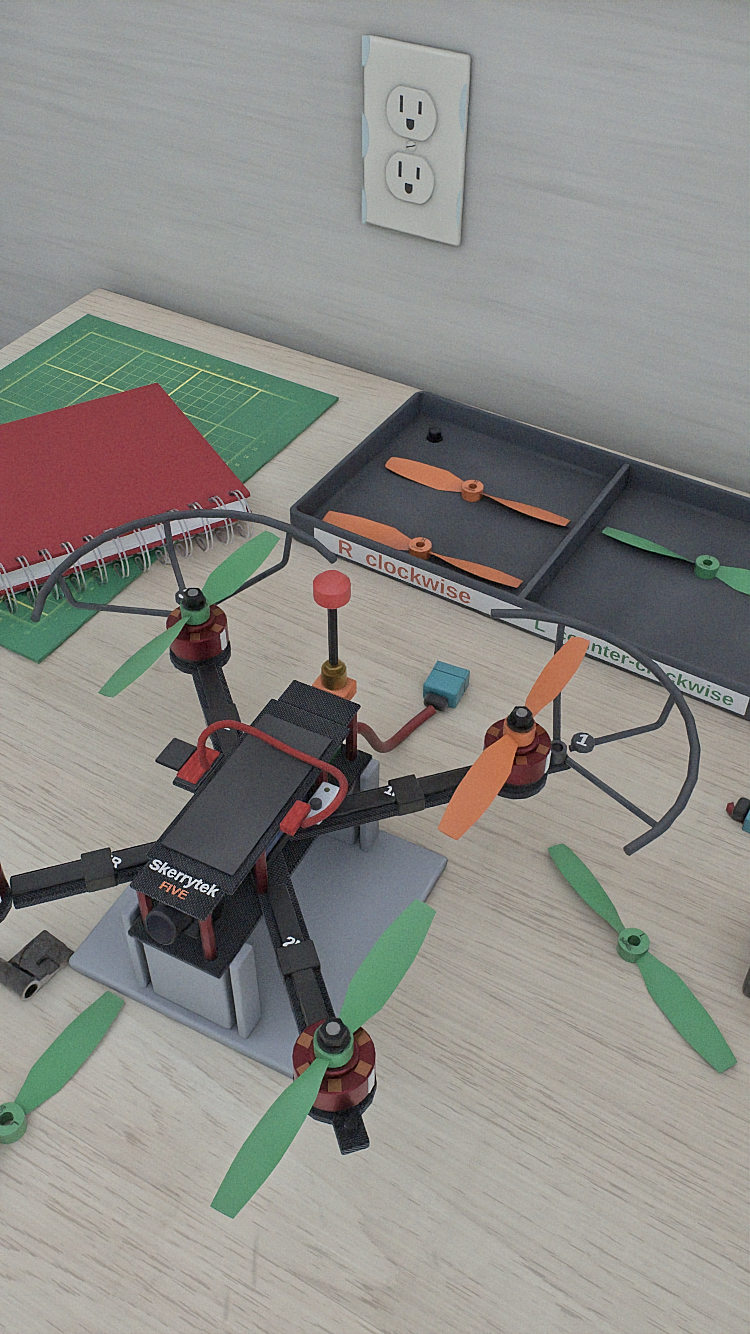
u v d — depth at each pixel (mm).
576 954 527
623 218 713
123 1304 426
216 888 447
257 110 795
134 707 630
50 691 638
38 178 932
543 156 715
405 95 727
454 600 684
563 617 553
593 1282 432
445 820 472
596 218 721
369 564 703
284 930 462
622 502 750
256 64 775
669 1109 478
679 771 601
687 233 699
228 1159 463
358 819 504
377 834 562
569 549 703
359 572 708
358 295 844
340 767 529
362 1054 411
